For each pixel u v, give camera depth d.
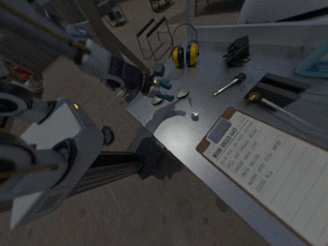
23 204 0.216
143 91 0.270
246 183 0.242
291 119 0.266
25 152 0.163
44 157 0.208
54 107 0.393
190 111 0.388
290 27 0.323
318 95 0.267
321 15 0.726
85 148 0.254
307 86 0.228
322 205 0.191
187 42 0.599
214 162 0.284
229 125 0.309
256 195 0.227
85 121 0.327
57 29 0.144
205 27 0.486
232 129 0.303
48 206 0.240
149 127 0.428
